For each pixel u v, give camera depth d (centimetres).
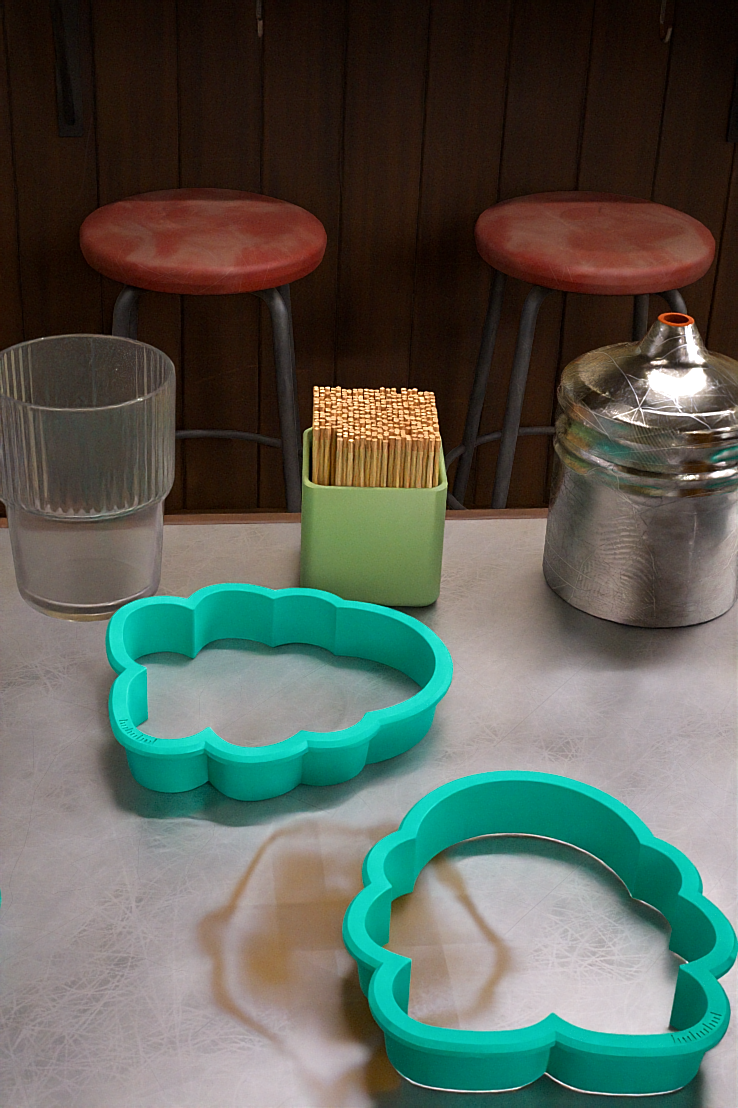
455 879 49.7
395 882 48.5
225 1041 43.9
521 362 201.7
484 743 55.8
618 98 221.3
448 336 235.1
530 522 69.2
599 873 50.3
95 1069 42.9
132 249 190.6
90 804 52.1
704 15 217.2
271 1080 42.8
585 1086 42.7
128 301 194.4
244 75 214.4
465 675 59.2
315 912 48.2
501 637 61.5
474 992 45.8
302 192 222.7
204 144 218.1
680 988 44.2
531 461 246.3
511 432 205.3
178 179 220.4
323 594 59.6
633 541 60.8
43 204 219.6
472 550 67.0
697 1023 42.3
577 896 49.4
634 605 62.0
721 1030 42.2
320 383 236.4
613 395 59.7
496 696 58.2
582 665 60.1
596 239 198.4
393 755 54.8
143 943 46.9
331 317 231.8
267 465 241.8
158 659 59.3
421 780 53.9
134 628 58.5
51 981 45.5
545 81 219.1
